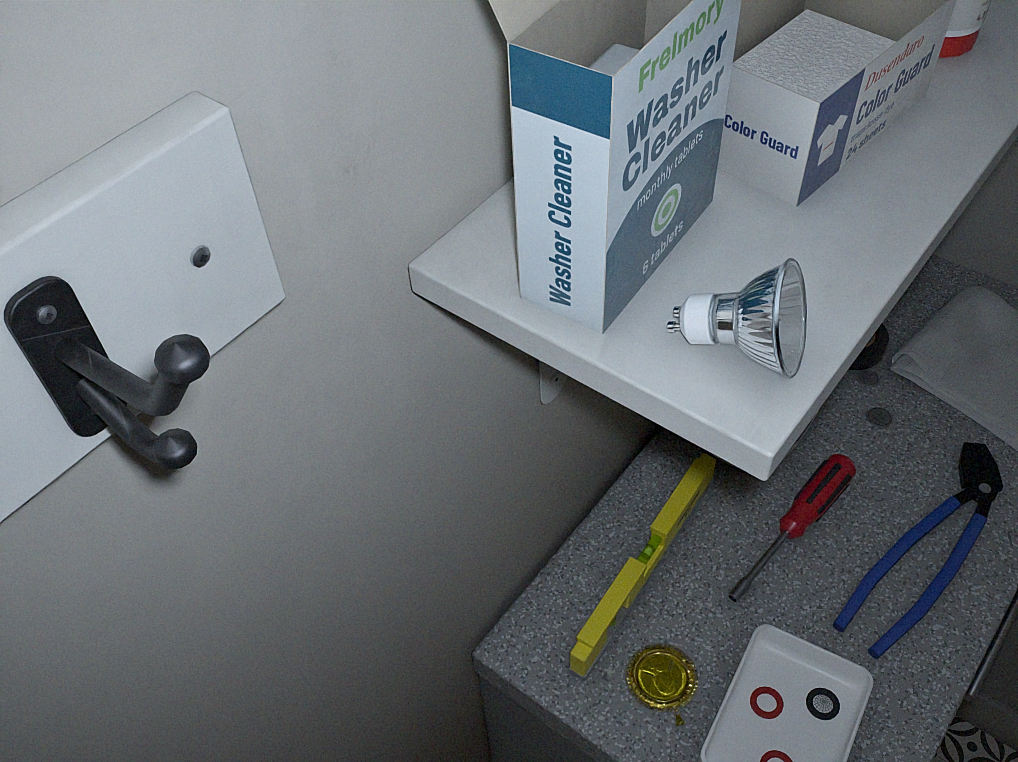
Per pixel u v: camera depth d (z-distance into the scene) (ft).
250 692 1.824
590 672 2.575
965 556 2.727
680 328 1.395
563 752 2.736
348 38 1.264
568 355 1.434
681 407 1.346
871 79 1.562
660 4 1.437
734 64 1.730
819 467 2.873
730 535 2.837
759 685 2.530
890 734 2.444
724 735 2.450
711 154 1.526
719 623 2.658
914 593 2.693
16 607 1.249
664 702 2.512
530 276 1.449
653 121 1.271
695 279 1.509
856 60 1.722
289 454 1.578
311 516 1.717
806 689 2.518
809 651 2.530
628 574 2.612
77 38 0.968
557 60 1.148
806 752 2.414
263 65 1.172
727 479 2.964
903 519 2.848
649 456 3.032
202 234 1.110
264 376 1.438
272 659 1.834
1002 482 2.917
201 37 1.083
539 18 1.210
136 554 1.389
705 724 2.480
